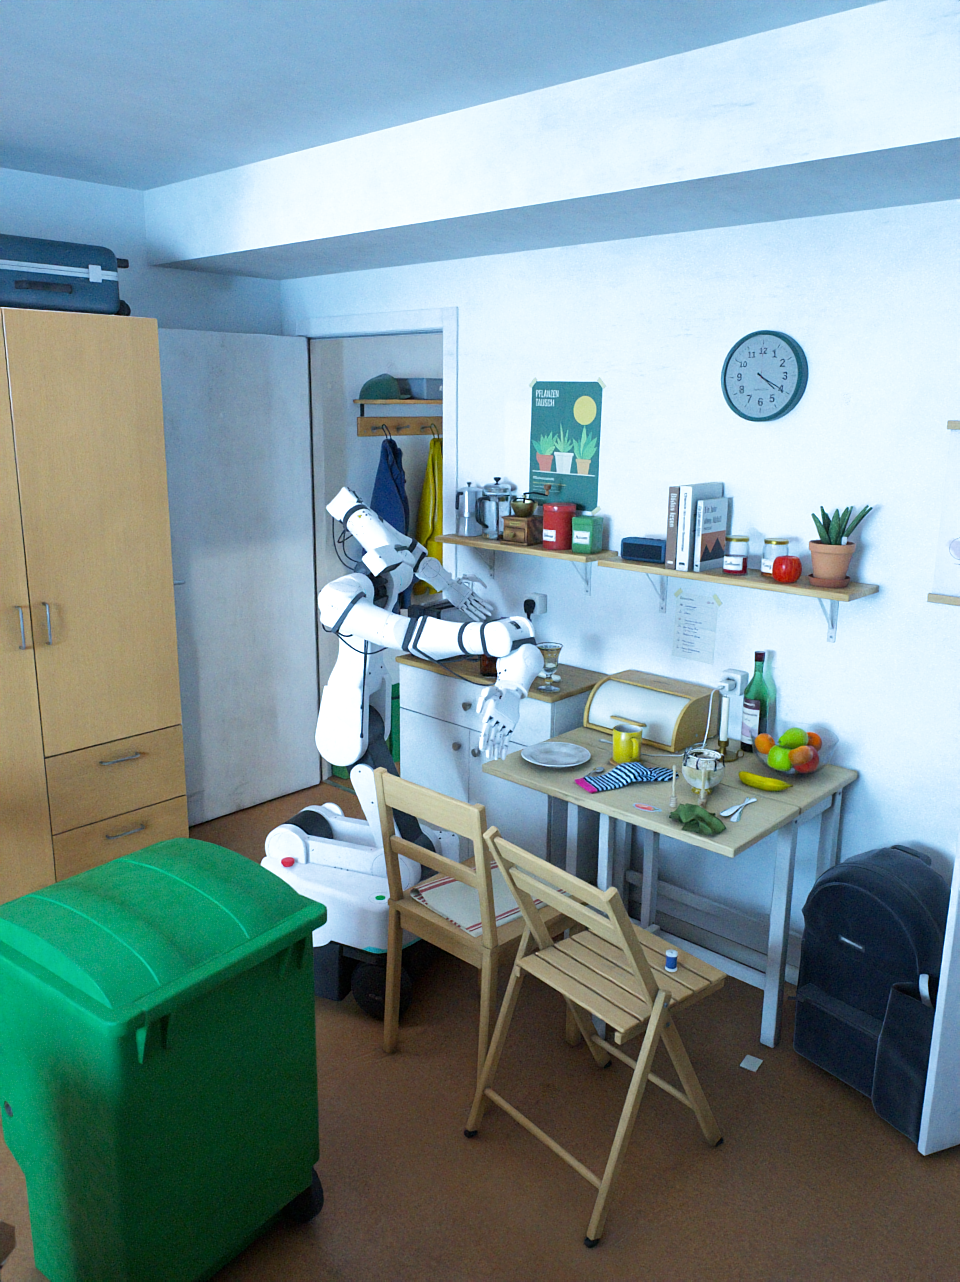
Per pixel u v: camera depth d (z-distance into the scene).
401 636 2.618
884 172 2.165
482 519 3.557
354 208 3.008
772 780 2.669
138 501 3.329
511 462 3.547
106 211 3.681
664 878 3.383
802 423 2.798
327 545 4.688
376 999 2.875
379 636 2.616
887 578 2.706
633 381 3.150
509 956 2.506
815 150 2.055
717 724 3.144
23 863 3.243
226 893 1.940
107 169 3.413
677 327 3.015
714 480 3.013
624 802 2.596
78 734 3.309
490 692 2.259
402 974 2.848
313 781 4.626
